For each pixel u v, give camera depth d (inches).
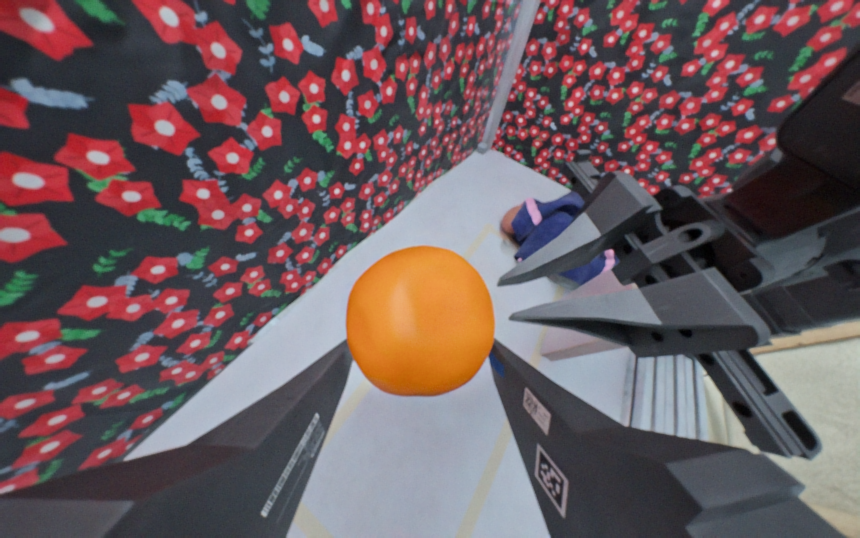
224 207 7.52
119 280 6.04
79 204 4.70
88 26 3.60
